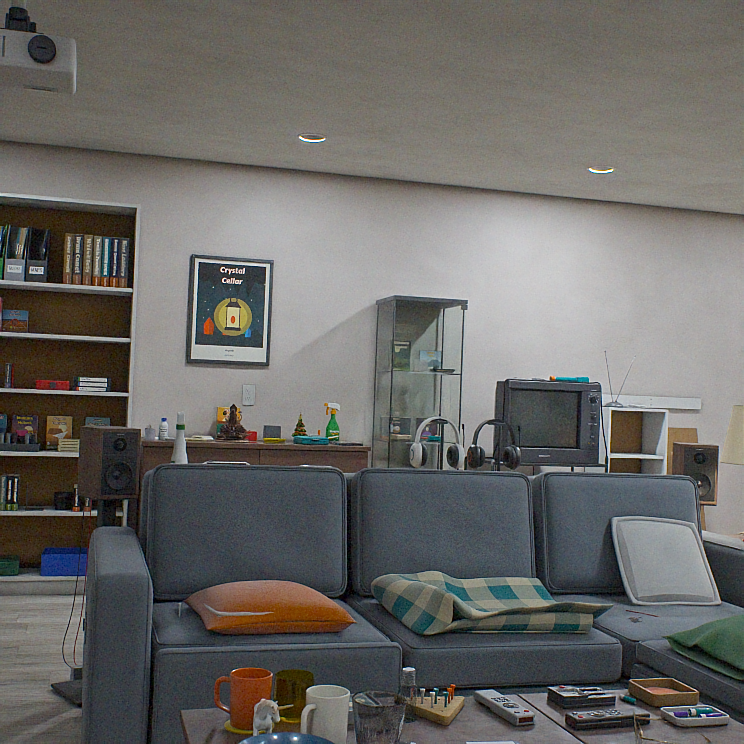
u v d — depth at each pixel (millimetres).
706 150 4953
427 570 3252
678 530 3474
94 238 5165
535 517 3485
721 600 3494
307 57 3812
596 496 3487
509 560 3345
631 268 6315
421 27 3458
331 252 5790
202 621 2762
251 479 3158
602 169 5471
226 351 5609
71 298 5369
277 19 3436
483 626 2763
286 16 3405
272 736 1669
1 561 5053
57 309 5349
